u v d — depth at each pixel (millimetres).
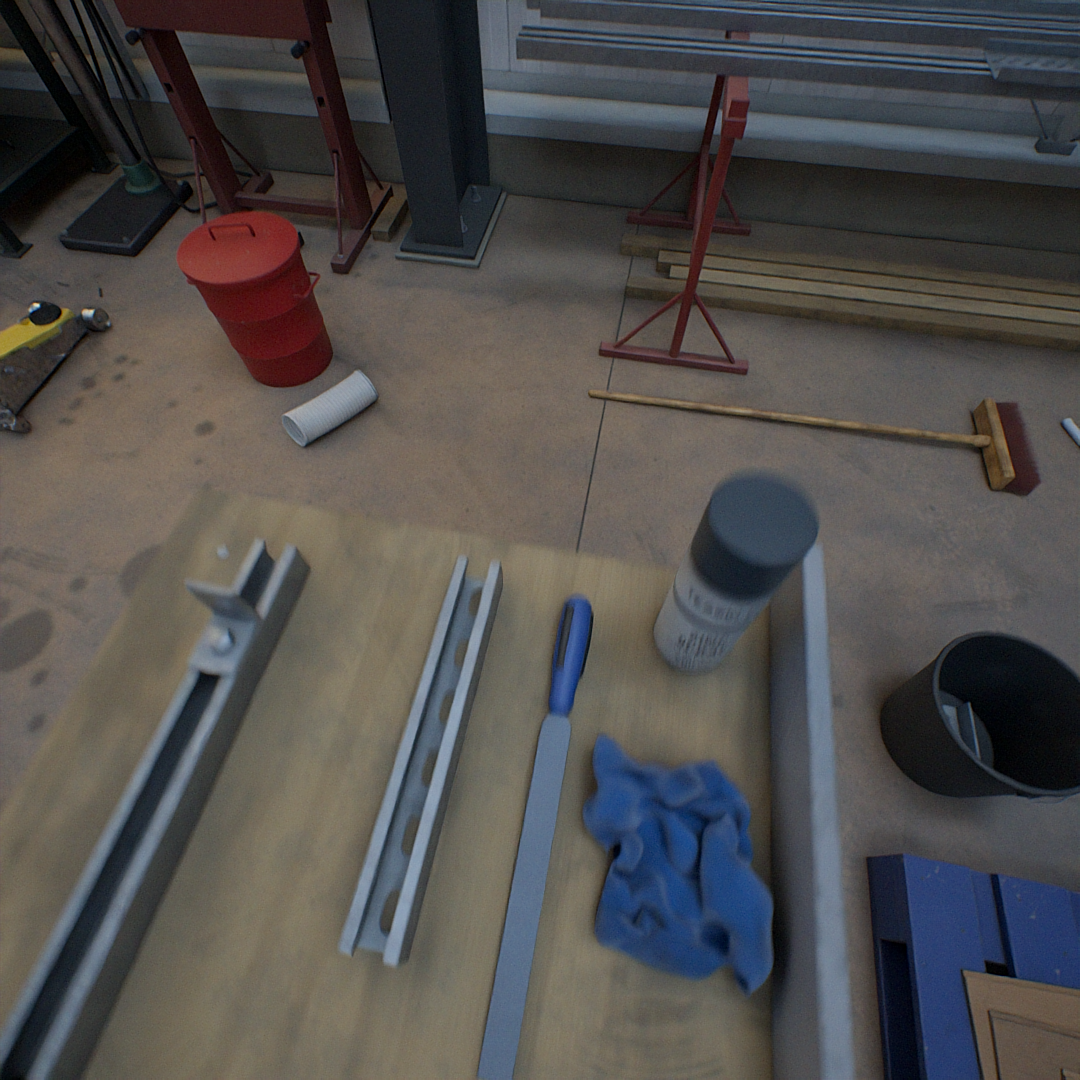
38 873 433
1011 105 2051
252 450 1776
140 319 2089
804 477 1707
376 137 2388
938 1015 963
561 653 486
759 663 511
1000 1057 923
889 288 2080
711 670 508
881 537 1601
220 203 2306
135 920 398
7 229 2235
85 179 2571
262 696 500
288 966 403
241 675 475
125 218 2327
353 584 554
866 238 2304
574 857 436
